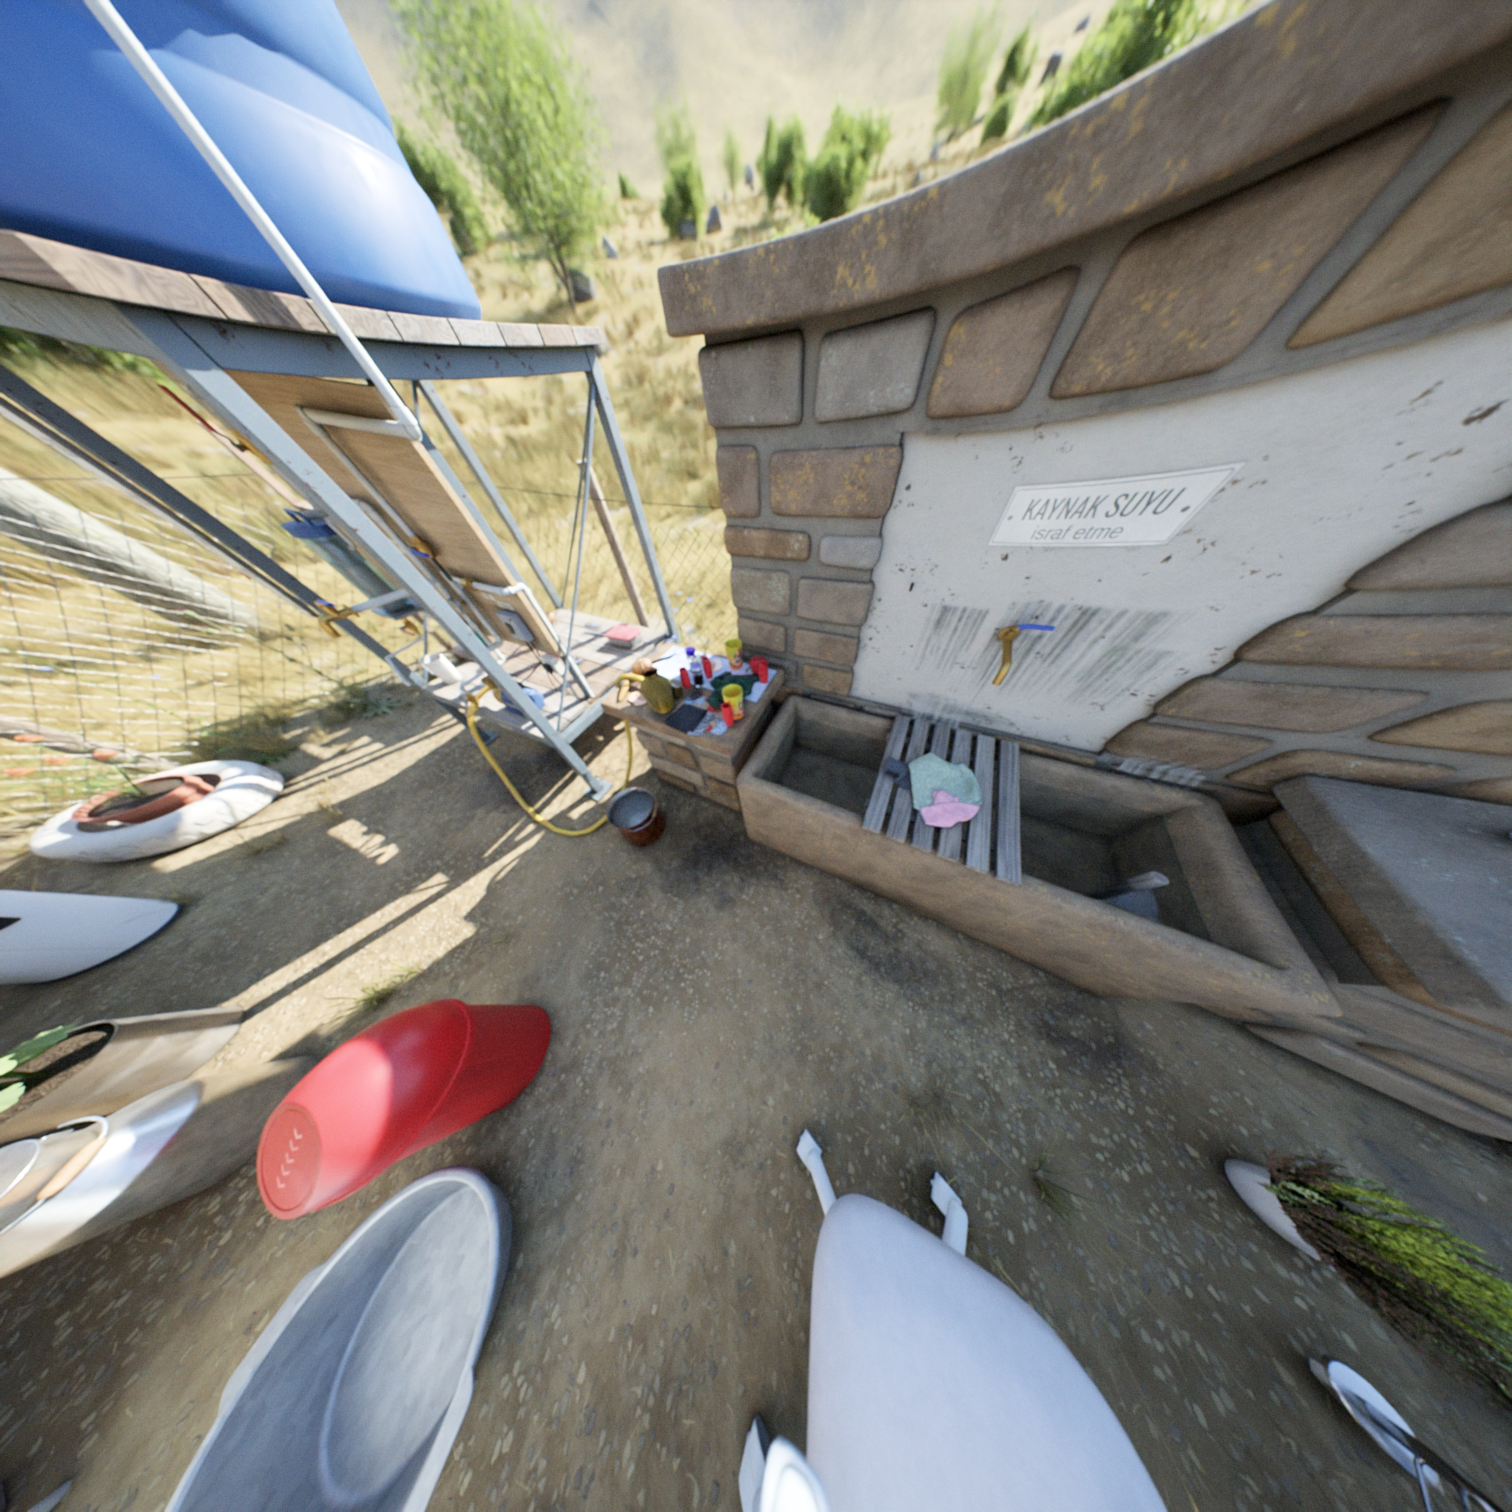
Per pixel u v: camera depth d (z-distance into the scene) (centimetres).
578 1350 93.7
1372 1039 99.9
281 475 136.9
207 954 161.0
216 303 75.2
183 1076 135.1
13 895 152.0
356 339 88.1
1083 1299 93.2
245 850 185.4
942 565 99.8
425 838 187.5
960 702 129.6
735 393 90.3
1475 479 68.9
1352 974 89.4
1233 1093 111.5
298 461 84.4
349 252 93.0
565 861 171.6
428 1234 105.9
